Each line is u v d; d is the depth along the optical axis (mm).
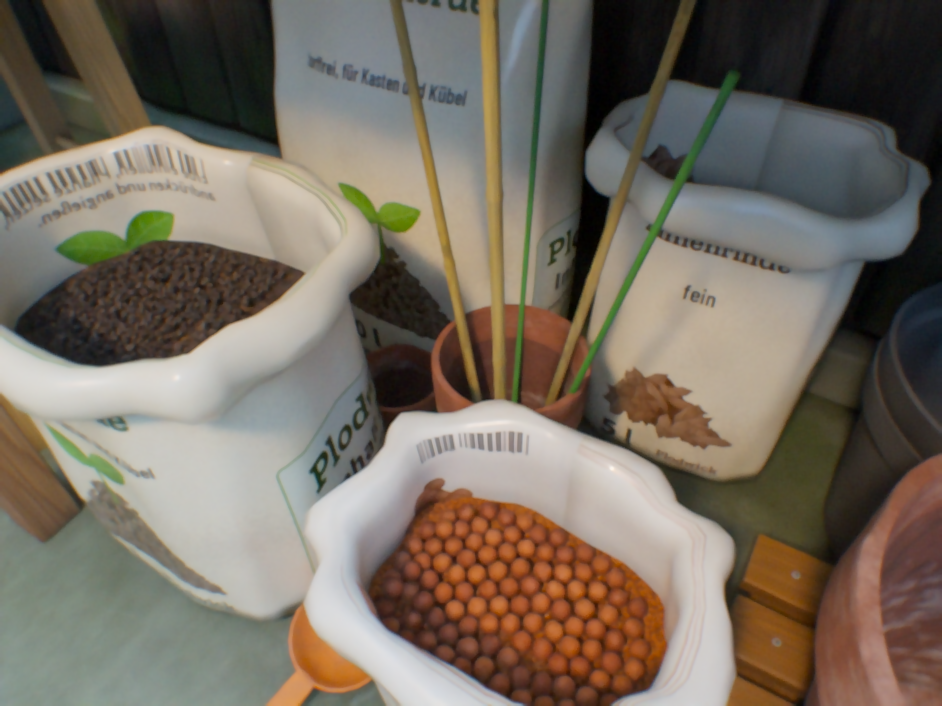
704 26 589
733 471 632
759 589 504
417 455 401
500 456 417
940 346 579
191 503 434
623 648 390
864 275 658
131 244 564
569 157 577
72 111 1178
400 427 399
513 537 431
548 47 498
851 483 562
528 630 393
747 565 517
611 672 375
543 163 549
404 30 398
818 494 654
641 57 631
